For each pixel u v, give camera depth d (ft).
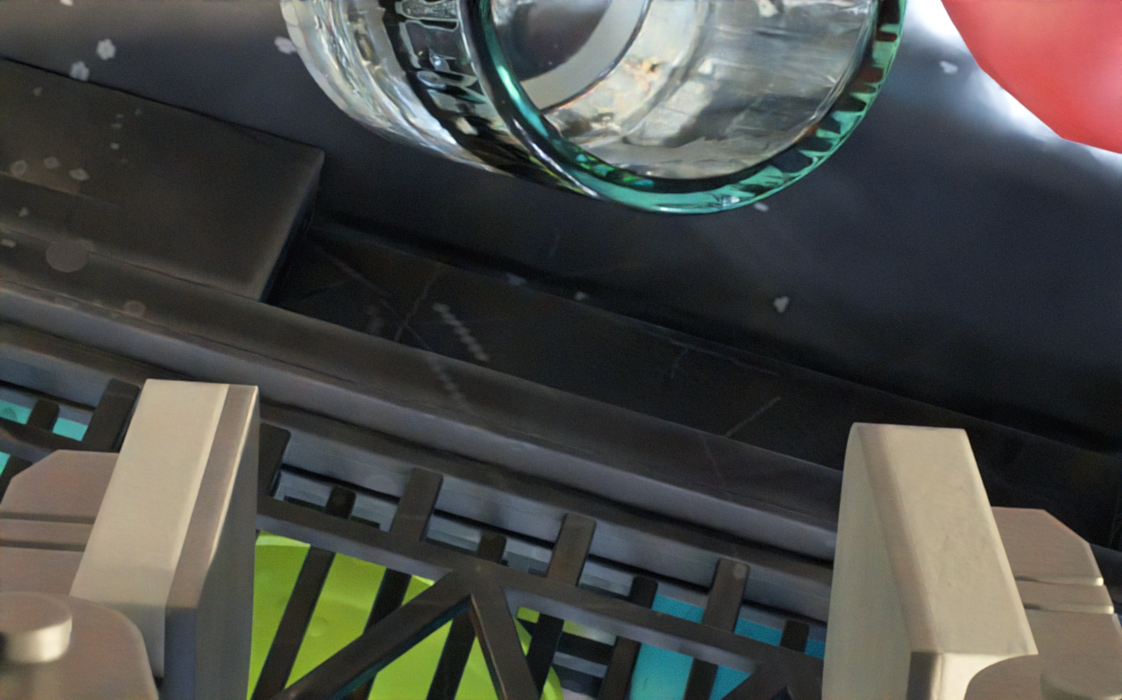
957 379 1.466
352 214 1.484
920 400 1.481
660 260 1.458
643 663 1.523
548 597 1.323
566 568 1.335
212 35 1.426
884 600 0.576
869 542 0.605
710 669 1.346
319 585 1.344
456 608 1.315
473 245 1.479
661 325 1.486
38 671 0.498
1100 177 1.363
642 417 1.378
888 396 1.469
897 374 1.472
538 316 1.468
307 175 1.445
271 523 1.330
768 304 1.461
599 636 1.653
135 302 1.376
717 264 1.451
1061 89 1.019
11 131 1.434
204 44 1.431
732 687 1.445
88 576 0.543
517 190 1.449
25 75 1.460
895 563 0.571
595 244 1.461
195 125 1.455
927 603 0.555
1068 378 1.449
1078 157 1.358
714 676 1.345
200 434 0.610
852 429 0.646
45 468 0.623
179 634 0.535
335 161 1.463
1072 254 1.397
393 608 1.341
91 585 0.539
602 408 1.378
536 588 1.324
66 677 0.497
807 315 1.460
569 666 1.634
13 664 0.500
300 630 1.325
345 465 1.374
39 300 1.368
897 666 0.552
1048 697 0.507
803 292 1.451
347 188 1.473
